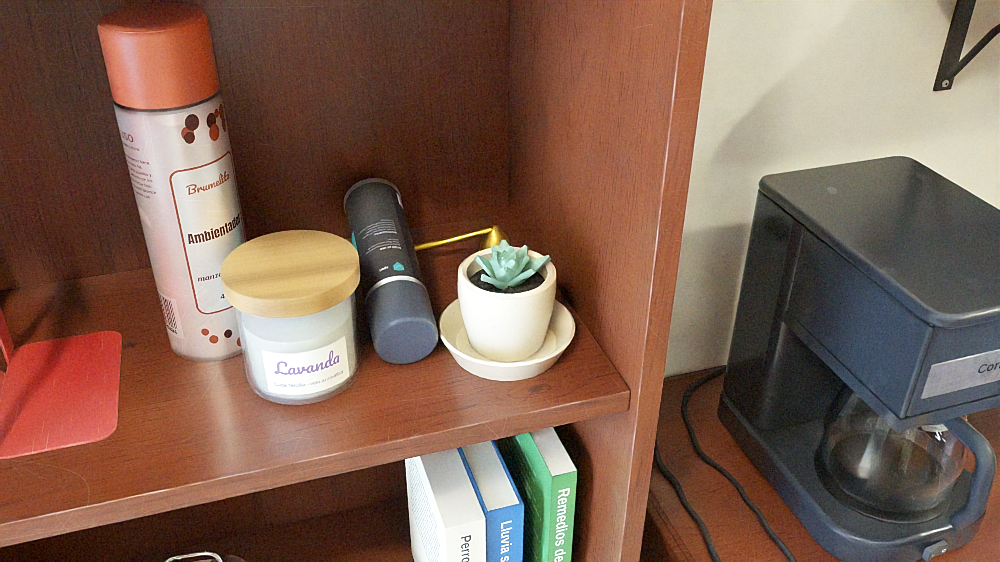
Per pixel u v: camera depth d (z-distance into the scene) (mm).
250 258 585
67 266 724
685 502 844
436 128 765
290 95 710
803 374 846
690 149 513
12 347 644
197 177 566
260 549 916
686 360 1022
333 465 564
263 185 742
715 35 814
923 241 703
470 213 820
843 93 896
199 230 584
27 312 689
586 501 749
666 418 955
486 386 618
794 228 760
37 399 599
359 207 705
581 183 643
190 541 916
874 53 882
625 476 653
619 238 593
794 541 813
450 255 767
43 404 595
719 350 1031
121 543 889
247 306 552
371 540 928
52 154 675
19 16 620
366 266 658
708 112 856
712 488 868
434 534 743
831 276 721
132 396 605
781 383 843
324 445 566
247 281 562
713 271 964
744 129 880
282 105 712
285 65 697
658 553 885
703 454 900
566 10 617
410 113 751
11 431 572
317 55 701
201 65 541
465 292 608
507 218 825
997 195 1046
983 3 893
